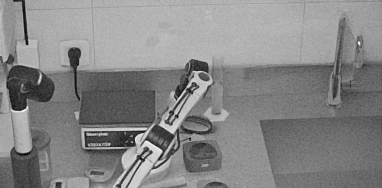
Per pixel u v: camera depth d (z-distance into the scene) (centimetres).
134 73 271.7
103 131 250.3
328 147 275.9
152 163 201.1
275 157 276.4
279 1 264.5
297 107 274.0
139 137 245.3
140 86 274.3
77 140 259.0
